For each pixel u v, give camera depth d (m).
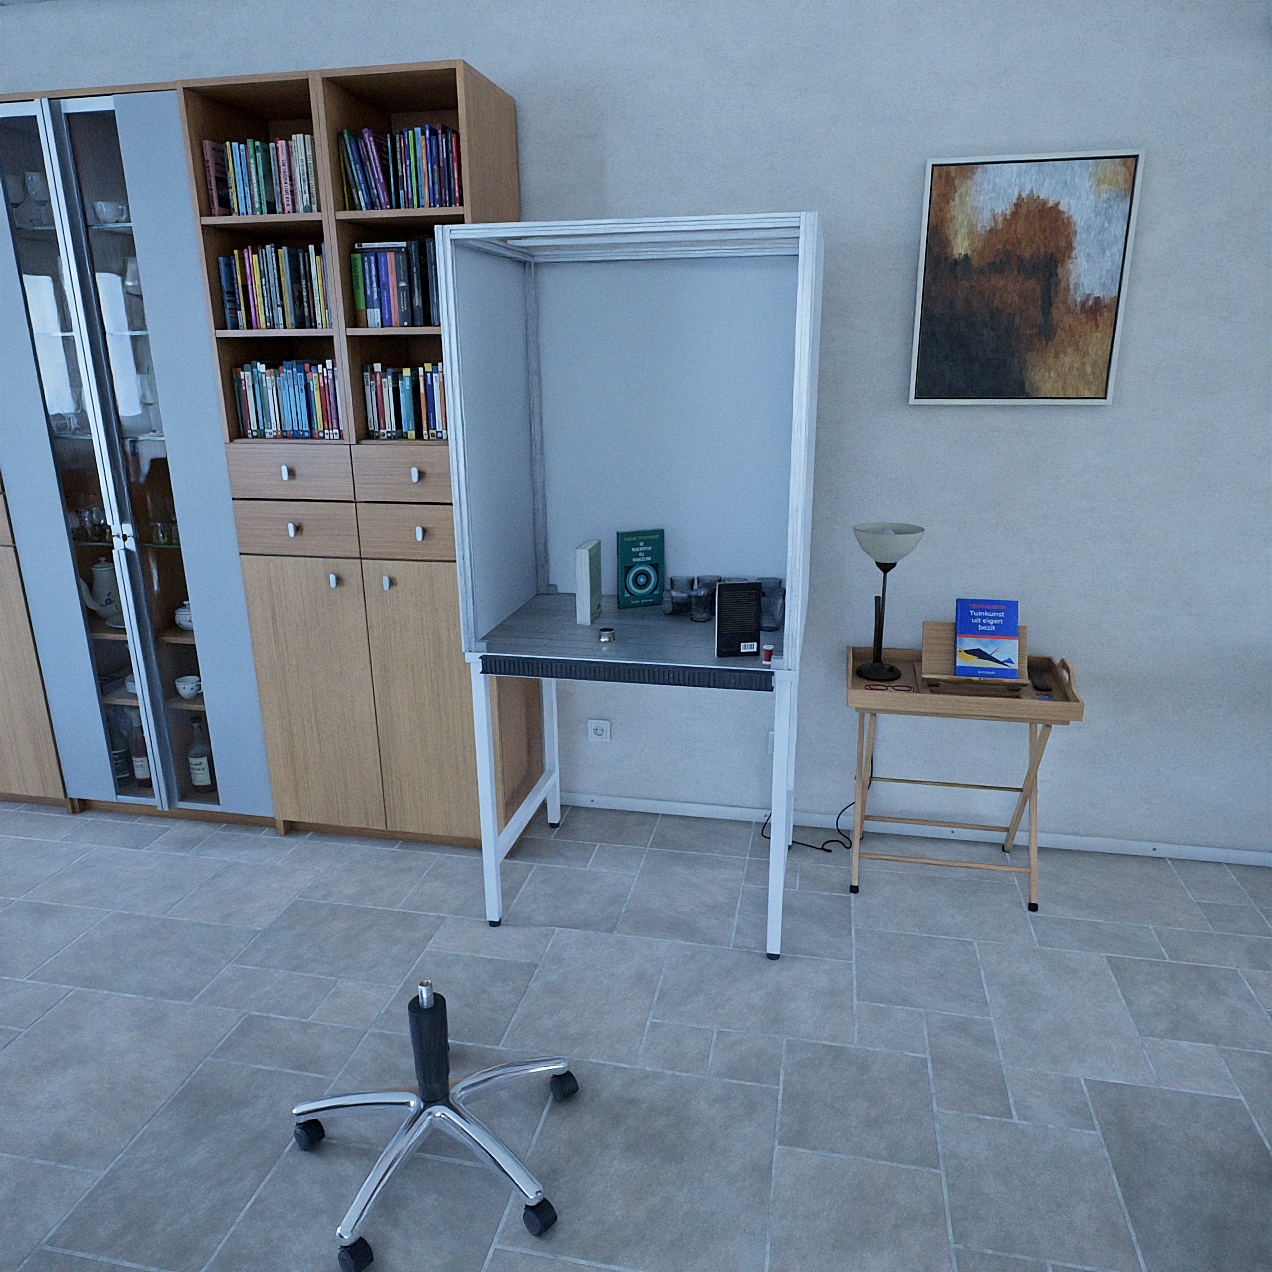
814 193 2.703
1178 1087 2.100
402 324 2.666
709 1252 1.726
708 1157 1.929
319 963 2.555
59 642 3.177
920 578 2.955
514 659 2.408
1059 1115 2.027
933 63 2.553
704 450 2.834
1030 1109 2.044
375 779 3.070
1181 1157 1.919
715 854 3.091
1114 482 2.763
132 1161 1.933
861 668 2.894
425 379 2.728
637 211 2.813
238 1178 1.891
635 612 2.820
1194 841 3.020
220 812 3.313
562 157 2.812
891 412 2.831
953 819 3.162
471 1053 2.222
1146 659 2.888
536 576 3.029
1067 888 2.876
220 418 2.820
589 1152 1.944
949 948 2.594
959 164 2.592
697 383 2.782
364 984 2.469
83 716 3.247
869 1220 1.787
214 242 2.715
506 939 2.653
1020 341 2.668
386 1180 1.753
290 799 3.161
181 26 2.925
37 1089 2.126
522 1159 1.929
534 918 2.749
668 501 2.901
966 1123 2.008
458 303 2.233
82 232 2.740
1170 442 2.703
